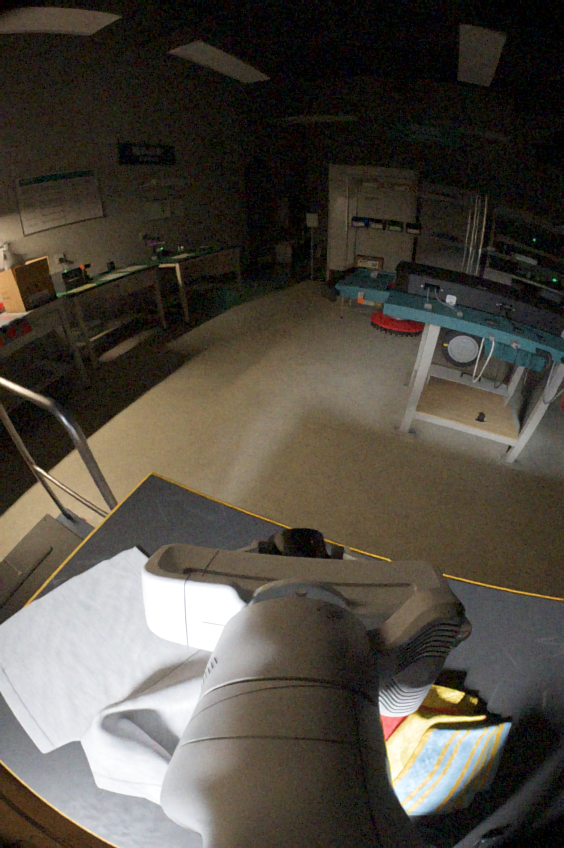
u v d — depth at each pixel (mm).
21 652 236
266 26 1363
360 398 1958
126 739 158
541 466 1381
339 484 1425
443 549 1102
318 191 5868
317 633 99
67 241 2174
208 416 1872
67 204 1958
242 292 4056
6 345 1491
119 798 104
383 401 1925
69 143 1562
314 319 3100
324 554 255
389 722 178
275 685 73
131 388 2180
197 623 149
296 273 5022
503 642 230
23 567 796
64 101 1167
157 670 248
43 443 1736
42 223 1858
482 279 1261
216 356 2495
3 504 1342
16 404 1784
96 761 136
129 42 948
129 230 2721
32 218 1749
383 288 1312
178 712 209
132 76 1418
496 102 2184
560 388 2035
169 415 1898
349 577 179
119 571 345
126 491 1434
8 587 727
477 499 1276
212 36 1473
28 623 270
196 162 2973
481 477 1379
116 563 354
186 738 57
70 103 1230
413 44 1092
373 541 1175
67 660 242
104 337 3024
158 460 1596
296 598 126
